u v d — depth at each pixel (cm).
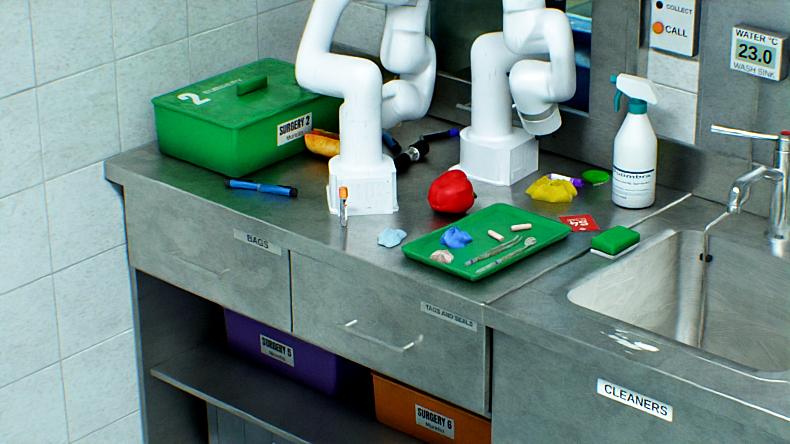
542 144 386.4
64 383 389.5
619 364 306.6
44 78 363.5
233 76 393.5
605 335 312.5
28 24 356.8
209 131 372.1
